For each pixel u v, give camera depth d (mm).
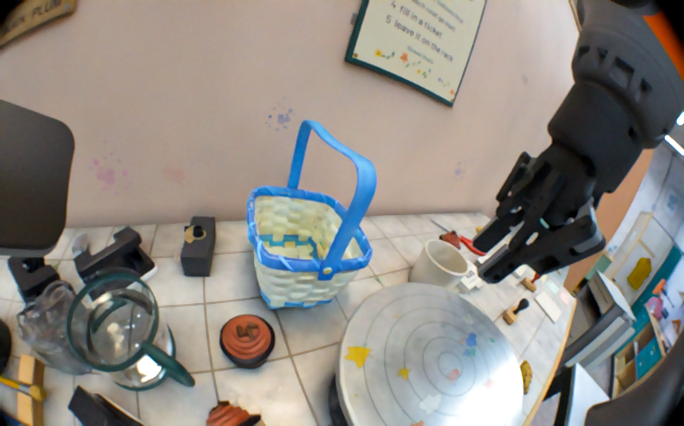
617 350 1087
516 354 309
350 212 196
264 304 305
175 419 139
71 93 152
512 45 428
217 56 253
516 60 470
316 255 397
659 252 1252
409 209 669
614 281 2217
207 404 169
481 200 870
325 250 381
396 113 446
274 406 193
